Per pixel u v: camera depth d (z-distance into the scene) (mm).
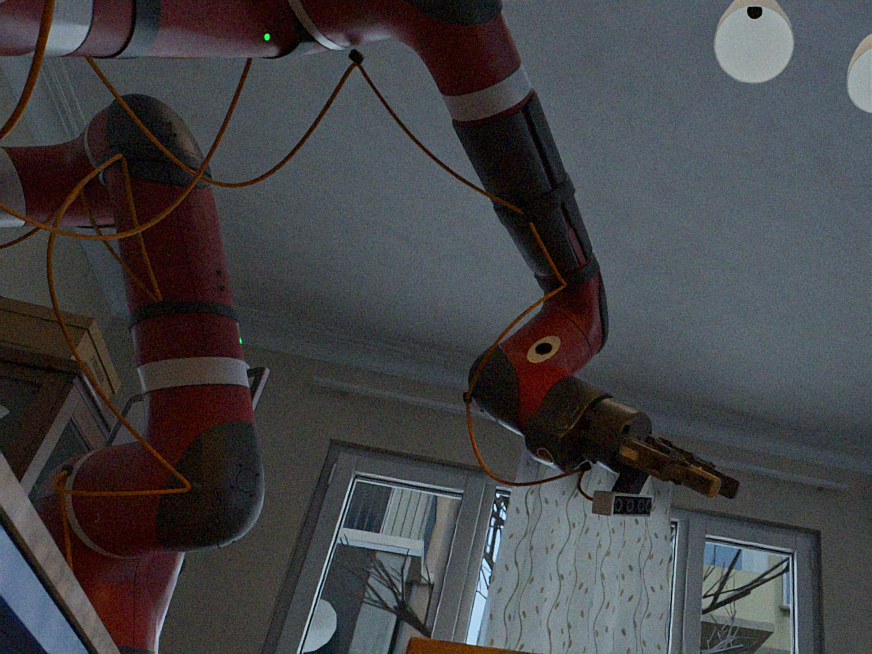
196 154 962
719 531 3473
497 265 2945
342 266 2972
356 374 3304
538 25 2217
